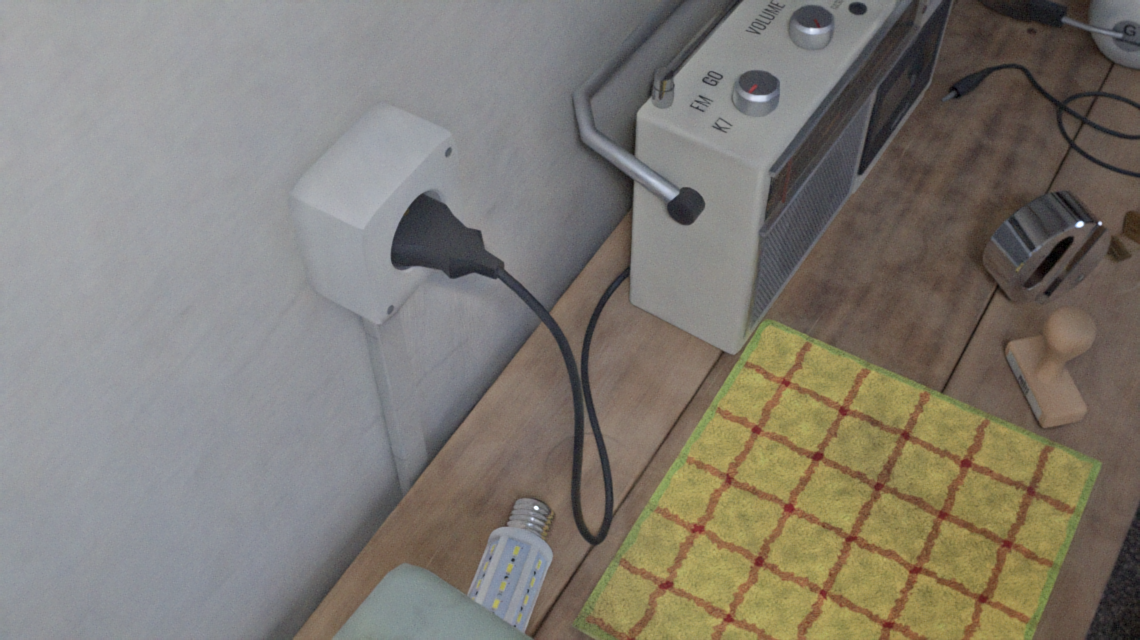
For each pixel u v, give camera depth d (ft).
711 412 2.580
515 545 2.303
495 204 2.410
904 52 2.717
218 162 1.630
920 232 2.875
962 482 2.470
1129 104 3.115
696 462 2.511
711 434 2.549
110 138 1.440
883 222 2.895
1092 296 2.758
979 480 2.472
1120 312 2.731
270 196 1.763
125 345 1.622
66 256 1.458
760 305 2.607
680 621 2.312
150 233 1.572
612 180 2.896
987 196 2.938
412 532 2.445
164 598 1.965
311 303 1.980
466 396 2.686
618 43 2.593
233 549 2.092
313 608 2.465
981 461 2.497
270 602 2.292
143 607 1.923
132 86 1.435
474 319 2.552
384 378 2.246
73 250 1.464
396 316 2.168
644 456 2.537
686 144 2.278
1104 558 2.383
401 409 2.343
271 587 2.270
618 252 2.854
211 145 1.603
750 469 2.499
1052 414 2.513
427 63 1.977
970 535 2.402
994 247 2.653
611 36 2.548
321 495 2.290
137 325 1.626
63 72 1.335
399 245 1.858
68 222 1.438
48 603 1.707
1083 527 2.424
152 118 1.487
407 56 1.918
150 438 1.756
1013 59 3.218
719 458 2.516
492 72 2.175
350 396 2.226
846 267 2.818
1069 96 3.134
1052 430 2.556
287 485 2.162
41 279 1.438
